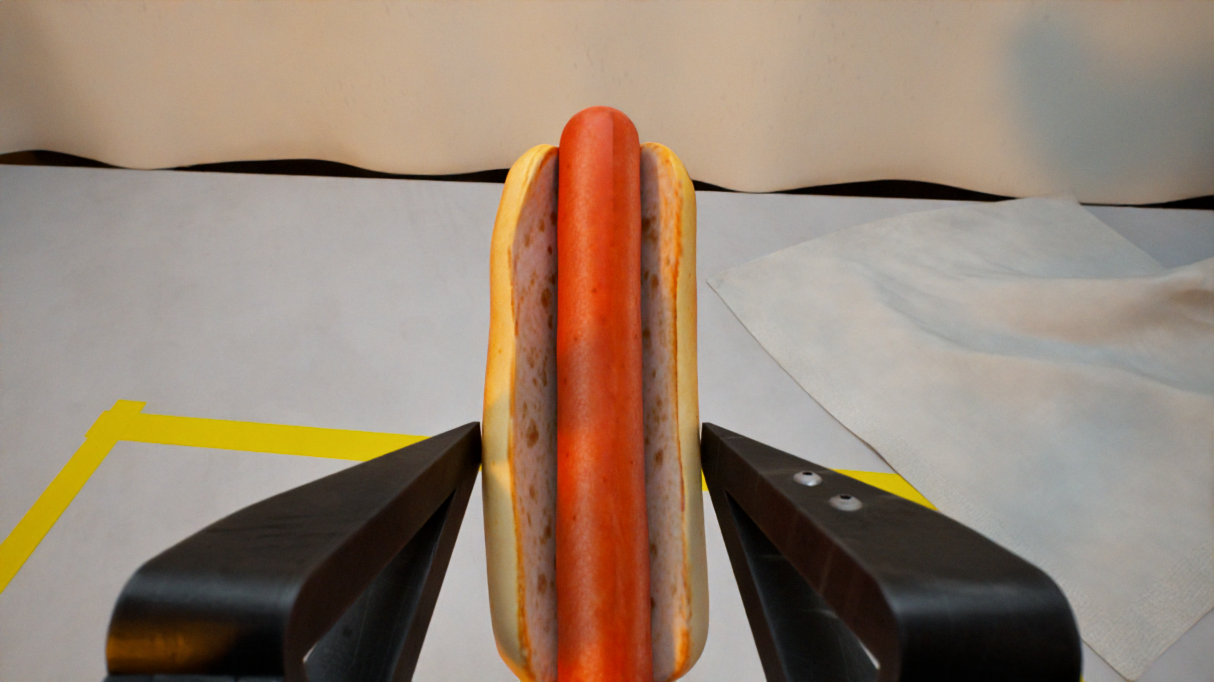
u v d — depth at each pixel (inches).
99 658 12.90
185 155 25.79
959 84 20.37
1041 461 14.90
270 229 22.78
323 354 18.43
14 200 24.90
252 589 2.75
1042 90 19.55
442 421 16.58
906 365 16.79
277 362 18.30
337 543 3.14
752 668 12.21
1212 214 20.87
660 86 21.34
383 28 20.82
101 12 21.83
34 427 17.08
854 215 21.74
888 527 3.32
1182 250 19.75
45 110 25.65
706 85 21.06
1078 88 19.19
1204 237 20.11
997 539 13.66
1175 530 13.62
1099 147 20.23
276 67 23.24
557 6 19.54
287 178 25.07
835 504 3.60
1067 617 2.67
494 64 21.82
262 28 22.22
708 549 13.87
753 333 18.14
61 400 17.69
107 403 17.54
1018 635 2.64
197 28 22.31
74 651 13.02
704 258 20.56
